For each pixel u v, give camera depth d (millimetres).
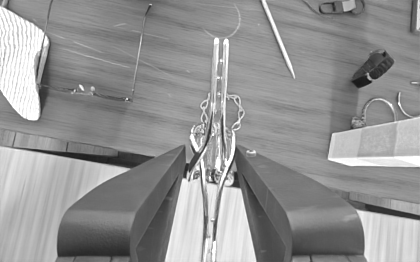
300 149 422
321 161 424
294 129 425
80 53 400
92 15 408
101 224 70
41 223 375
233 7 434
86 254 70
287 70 433
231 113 416
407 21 468
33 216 375
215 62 118
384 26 461
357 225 70
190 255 393
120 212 73
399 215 770
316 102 433
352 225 70
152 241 106
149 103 403
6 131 937
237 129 412
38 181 380
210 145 165
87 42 403
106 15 410
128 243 69
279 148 419
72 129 387
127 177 96
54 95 389
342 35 451
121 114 397
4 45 364
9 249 367
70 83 394
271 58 432
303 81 435
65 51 398
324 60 442
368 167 432
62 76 393
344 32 452
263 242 105
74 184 385
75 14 405
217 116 413
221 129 122
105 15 410
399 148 287
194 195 402
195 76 416
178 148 135
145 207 80
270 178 95
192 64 417
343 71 444
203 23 426
